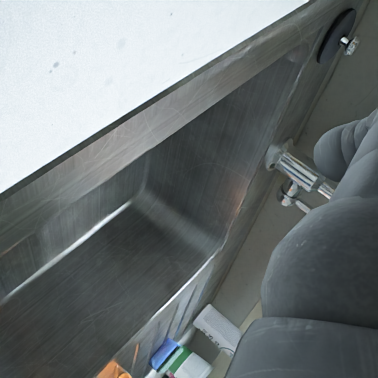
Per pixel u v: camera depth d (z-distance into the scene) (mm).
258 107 492
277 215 781
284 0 300
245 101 498
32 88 169
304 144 651
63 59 172
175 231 719
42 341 588
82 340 600
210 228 696
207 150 589
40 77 168
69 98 190
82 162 224
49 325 601
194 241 713
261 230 836
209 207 665
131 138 249
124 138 243
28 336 588
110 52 192
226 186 610
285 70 442
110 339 609
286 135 561
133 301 645
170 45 225
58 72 174
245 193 596
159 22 205
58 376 569
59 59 170
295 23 335
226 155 572
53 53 166
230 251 810
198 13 227
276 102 473
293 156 561
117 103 221
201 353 1397
